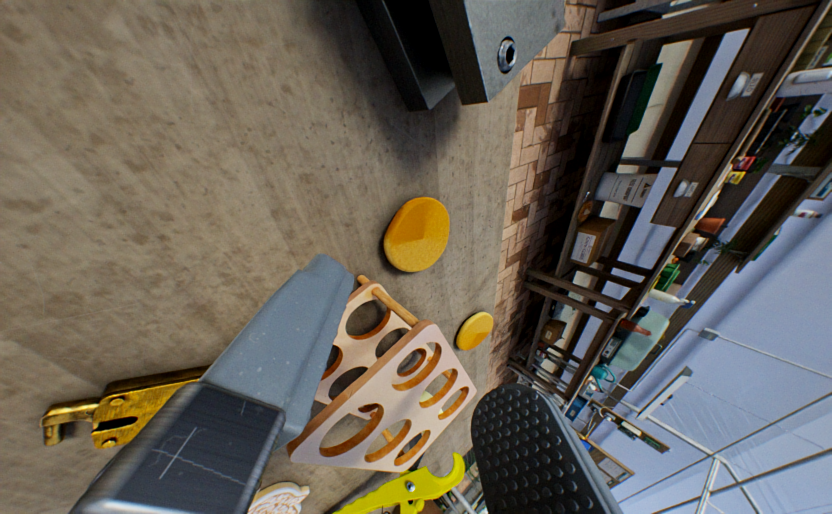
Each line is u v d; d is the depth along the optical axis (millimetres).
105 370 129
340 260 185
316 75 128
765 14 941
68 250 104
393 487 353
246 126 120
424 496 340
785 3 899
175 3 93
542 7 117
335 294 52
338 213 168
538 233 2198
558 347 3369
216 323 151
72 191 98
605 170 1817
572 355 3244
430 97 150
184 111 106
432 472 596
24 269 99
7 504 129
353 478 356
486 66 113
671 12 1452
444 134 191
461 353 392
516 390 105
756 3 939
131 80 94
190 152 112
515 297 2530
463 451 694
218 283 142
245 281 151
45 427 117
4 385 109
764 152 1446
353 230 180
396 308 163
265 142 127
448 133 193
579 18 1335
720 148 1160
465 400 238
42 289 104
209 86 107
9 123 84
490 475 93
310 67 125
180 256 127
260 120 122
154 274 124
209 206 125
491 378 3272
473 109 197
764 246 1555
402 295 244
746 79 1019
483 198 254
